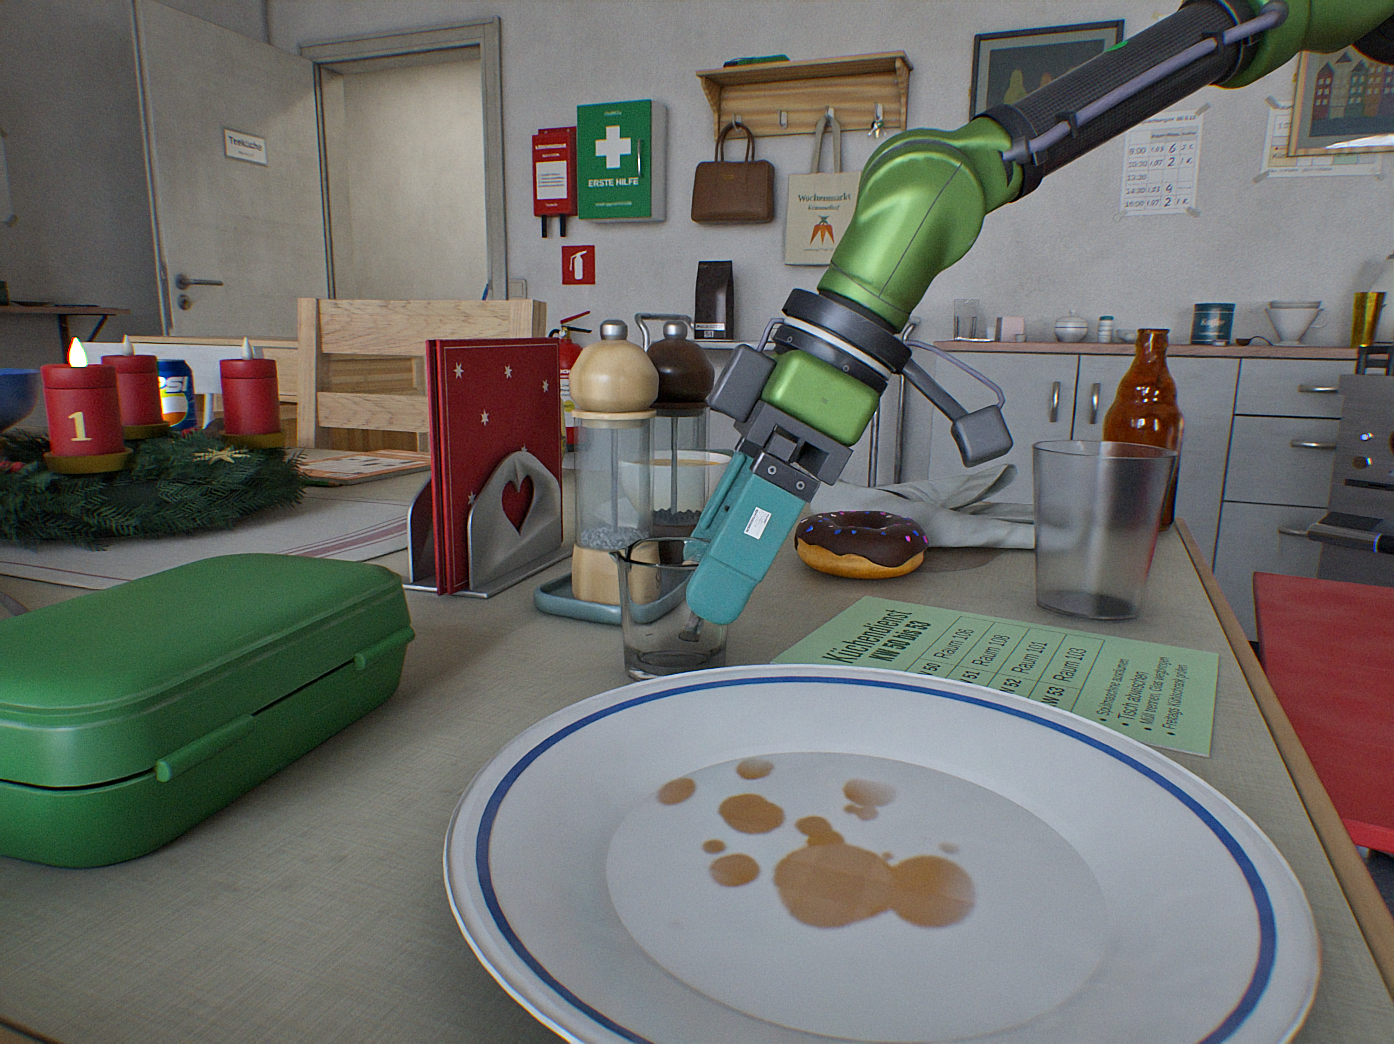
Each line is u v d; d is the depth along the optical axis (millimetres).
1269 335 2808
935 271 461
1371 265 2680
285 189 3811
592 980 234
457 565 611
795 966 258
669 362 629
